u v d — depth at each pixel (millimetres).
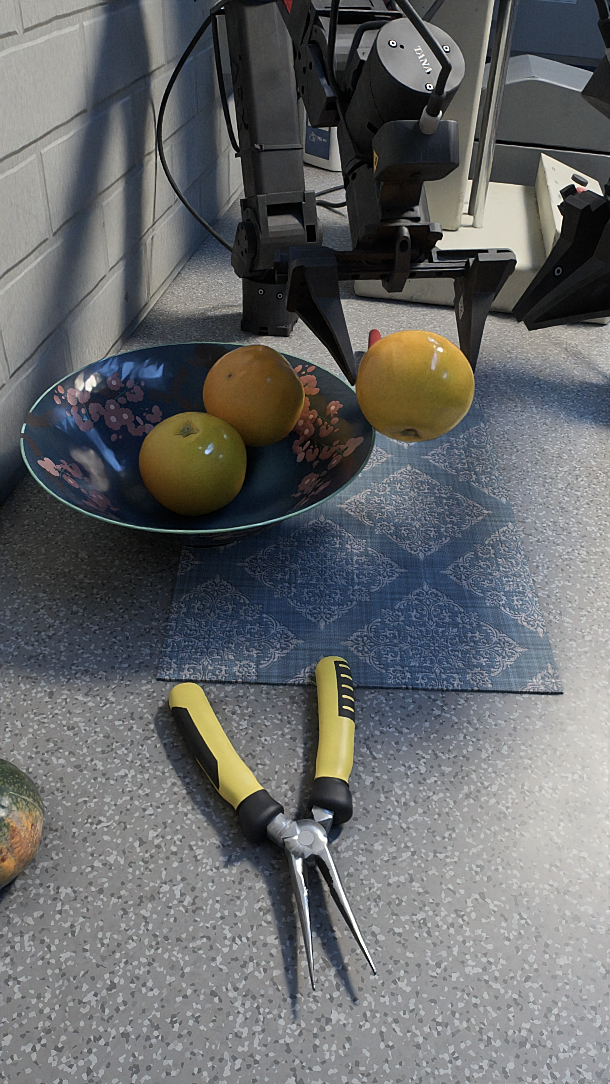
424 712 508
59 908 404
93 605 567
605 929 406
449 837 443
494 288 560
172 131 927
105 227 781
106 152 756
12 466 667
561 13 3473
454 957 393
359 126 555
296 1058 357
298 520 644
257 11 737
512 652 546
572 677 534
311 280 539
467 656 542
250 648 540
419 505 665
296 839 421
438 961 392
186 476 572
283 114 773
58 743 479
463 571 606
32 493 660
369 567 605
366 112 541
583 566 619
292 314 885
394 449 725
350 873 425
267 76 757
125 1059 353
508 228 1009
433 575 601
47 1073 347
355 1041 363
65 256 706
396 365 521
